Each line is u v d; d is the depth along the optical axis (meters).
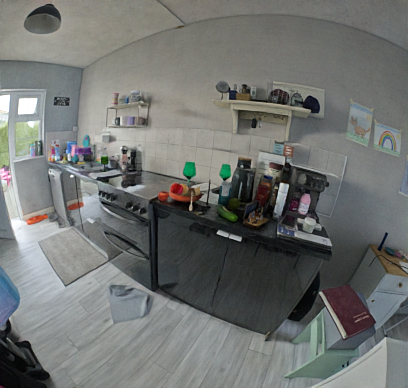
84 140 2.358
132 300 1.232
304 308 0.765
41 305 0.881
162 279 1.244
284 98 0.895
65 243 1.744
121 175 1.566
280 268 0.760
